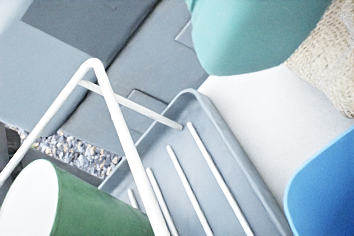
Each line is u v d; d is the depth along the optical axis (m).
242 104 0.424
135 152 0.307
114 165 1.897
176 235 0.415
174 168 0.454
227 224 0.382
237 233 0.371
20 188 0.425
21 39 0.618
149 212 0.270
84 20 0.624
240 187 0.386
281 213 0.341
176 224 0.424
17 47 0.623
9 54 0.626
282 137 0.378
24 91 0.661
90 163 2.033
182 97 0.462
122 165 0.492
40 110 0.684
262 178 0.378
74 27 0.626
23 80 0.651
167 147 0.468
